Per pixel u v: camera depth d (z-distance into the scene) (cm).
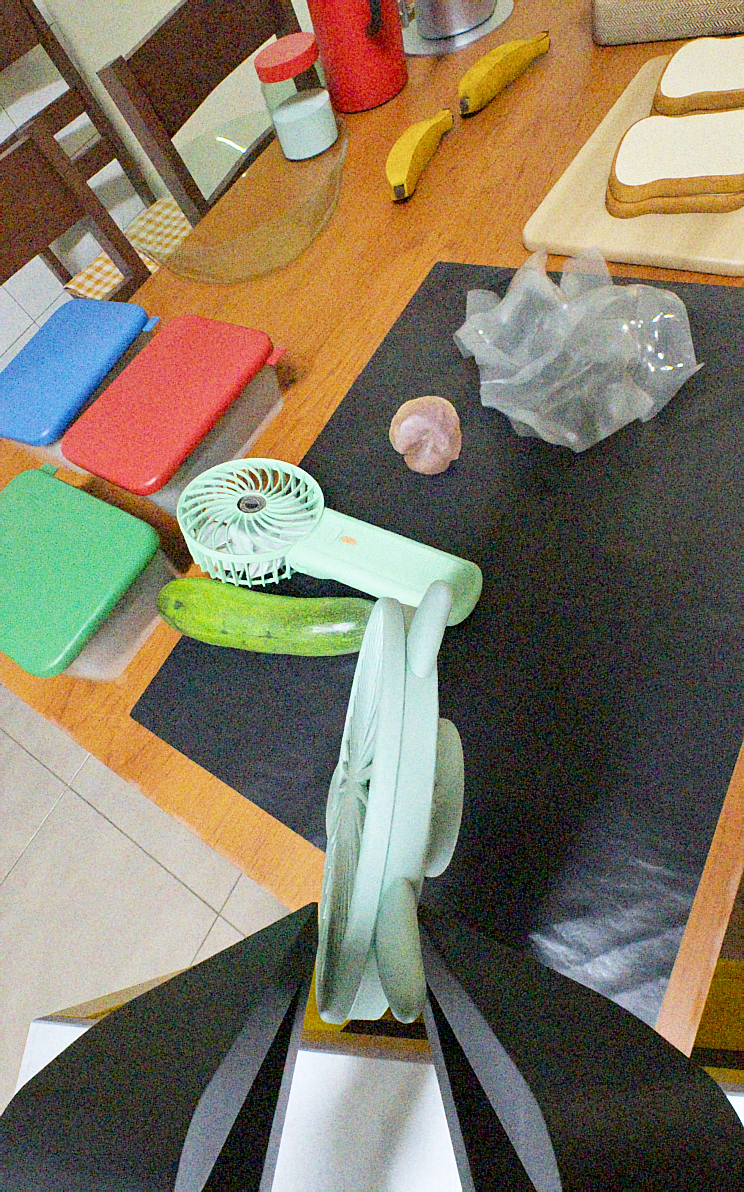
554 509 37.3
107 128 132.2
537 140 58.6
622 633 32.3
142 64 68.0
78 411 47.7
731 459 35.5
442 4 71.5
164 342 47.3
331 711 34.9
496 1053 6.5
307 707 35.4
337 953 10.0
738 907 82.9
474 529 38.3
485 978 8.0
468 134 62.9
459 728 32.3
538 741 30.8
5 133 126.5
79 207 69.2
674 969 24.9
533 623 34.0
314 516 41.7
